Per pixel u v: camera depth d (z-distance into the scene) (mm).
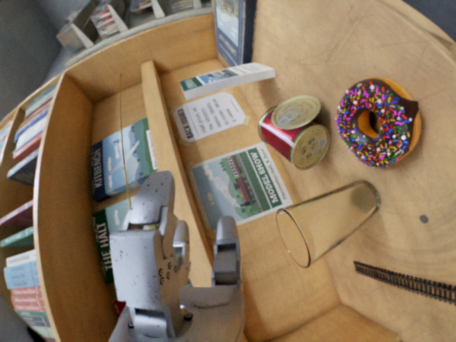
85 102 560
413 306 123
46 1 880
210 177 480
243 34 322
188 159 504
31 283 214
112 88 609
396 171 149
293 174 440
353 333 212
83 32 970
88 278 326
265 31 285
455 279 69
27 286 211
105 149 497
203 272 319
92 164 485
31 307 192
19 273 218
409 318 125
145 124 506
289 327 329
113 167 470
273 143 304
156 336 59
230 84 328
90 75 505
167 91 612
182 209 367
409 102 91
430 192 107
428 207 111
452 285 71
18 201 367
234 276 130
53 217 295
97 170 475
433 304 91
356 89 133
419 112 99
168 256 75
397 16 73
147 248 65
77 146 465
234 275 129
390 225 172
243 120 541
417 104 90
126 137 500
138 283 62
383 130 121
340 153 244
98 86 567
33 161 329
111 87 603
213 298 95
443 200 92
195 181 479
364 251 234
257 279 383
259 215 438
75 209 382
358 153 165
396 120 102
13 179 330
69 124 440
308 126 236
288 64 277
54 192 322
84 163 485
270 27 264
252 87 478
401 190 146
